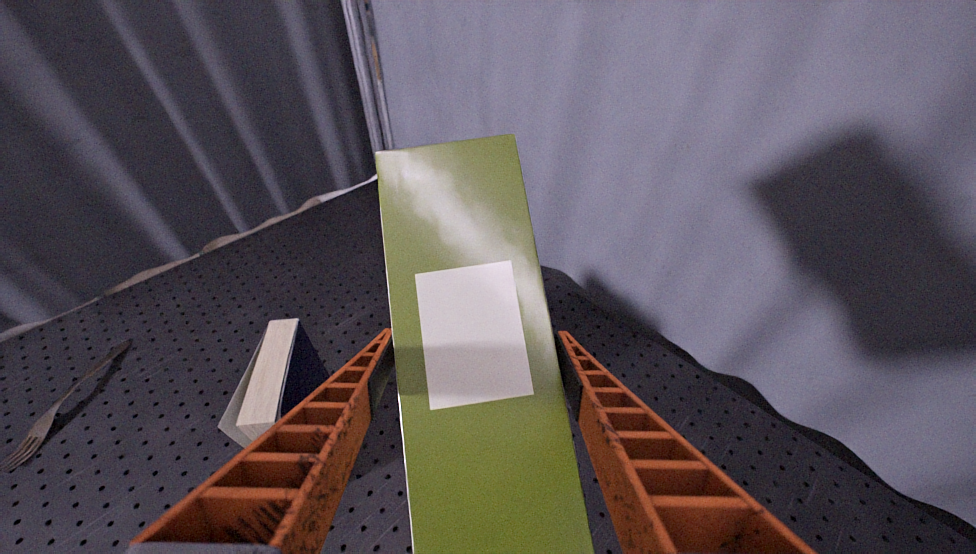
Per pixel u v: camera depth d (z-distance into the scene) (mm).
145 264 681
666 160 434
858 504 418
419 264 156
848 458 541
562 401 143
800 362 452
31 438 471
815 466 446
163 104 578
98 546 394
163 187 637
